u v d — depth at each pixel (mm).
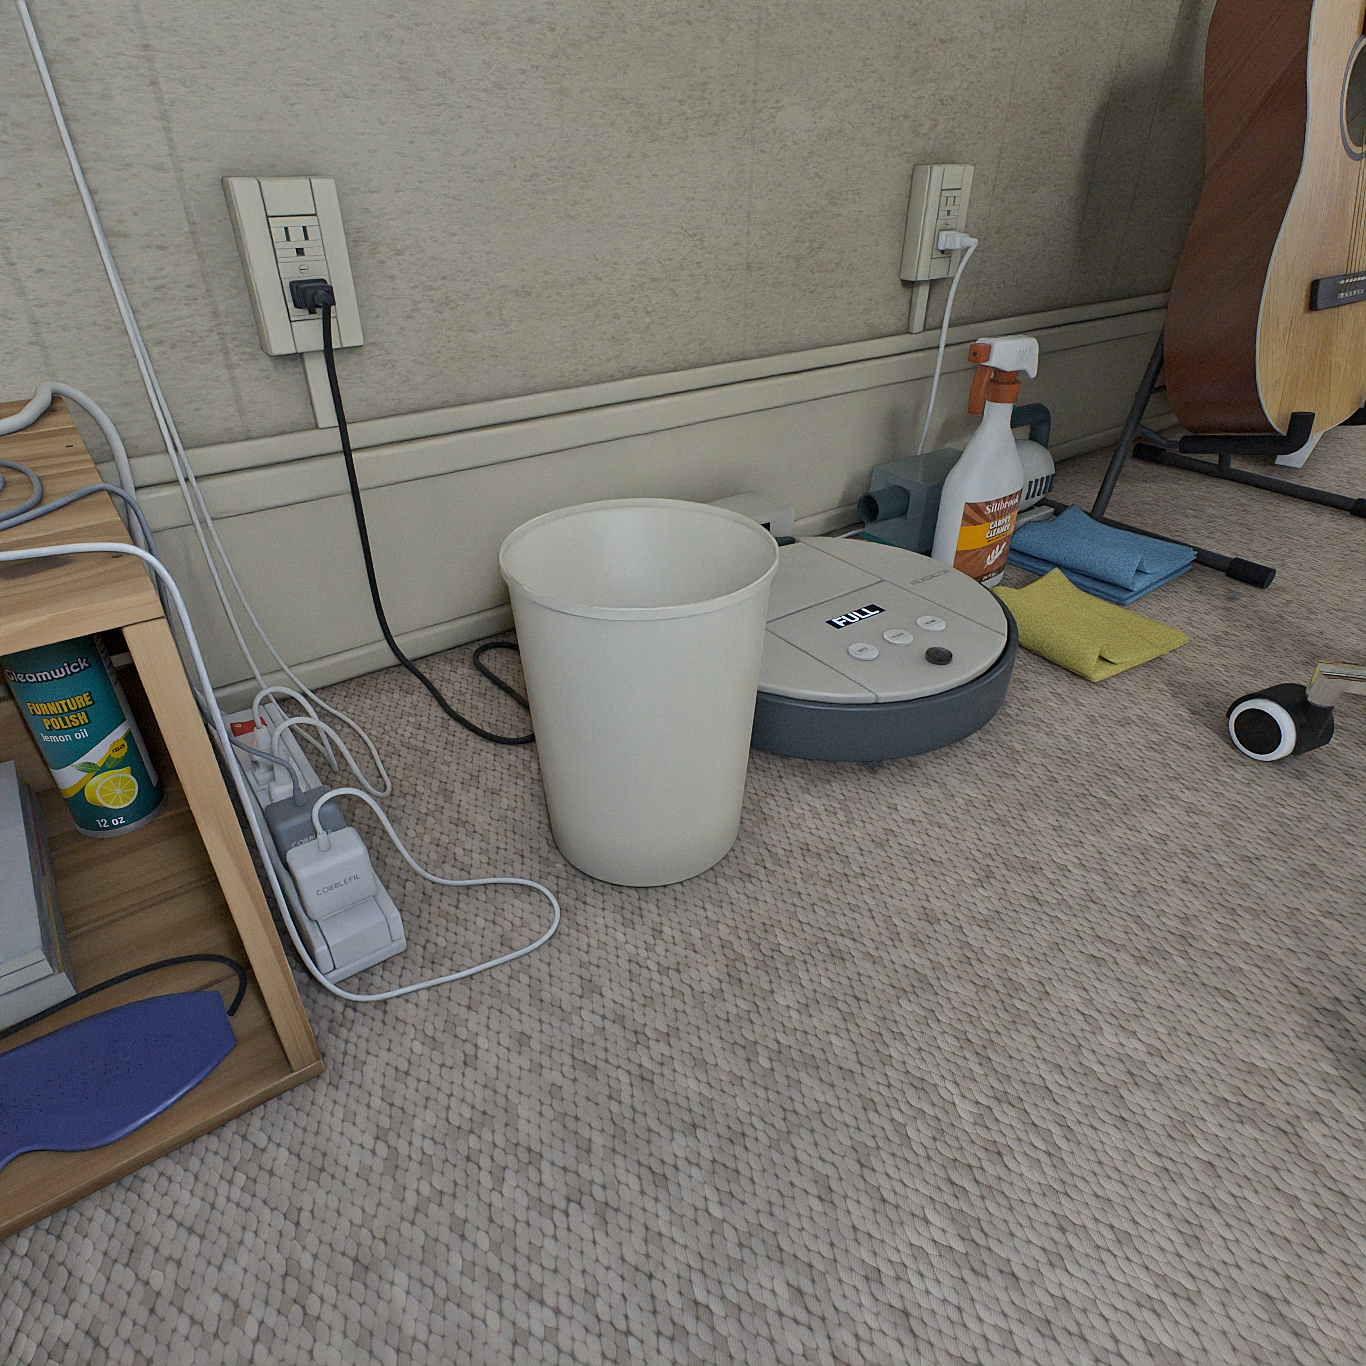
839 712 655
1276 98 870
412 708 774
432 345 741
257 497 693
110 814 606
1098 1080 468
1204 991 517
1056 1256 394
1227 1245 398
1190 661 846
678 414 899
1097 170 1148
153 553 438
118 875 583
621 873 580
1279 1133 443
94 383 615
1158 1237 401
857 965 533
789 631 743
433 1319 373
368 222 672
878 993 516
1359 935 554
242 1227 404
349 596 781
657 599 631
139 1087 449
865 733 665
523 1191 418
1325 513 1185
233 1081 455
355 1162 430
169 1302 378
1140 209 1240
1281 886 590
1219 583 996
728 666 505
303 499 715
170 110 575
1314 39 831
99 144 562
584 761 531
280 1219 407
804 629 746
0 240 554
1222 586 990
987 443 885
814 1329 370
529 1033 492
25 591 316
